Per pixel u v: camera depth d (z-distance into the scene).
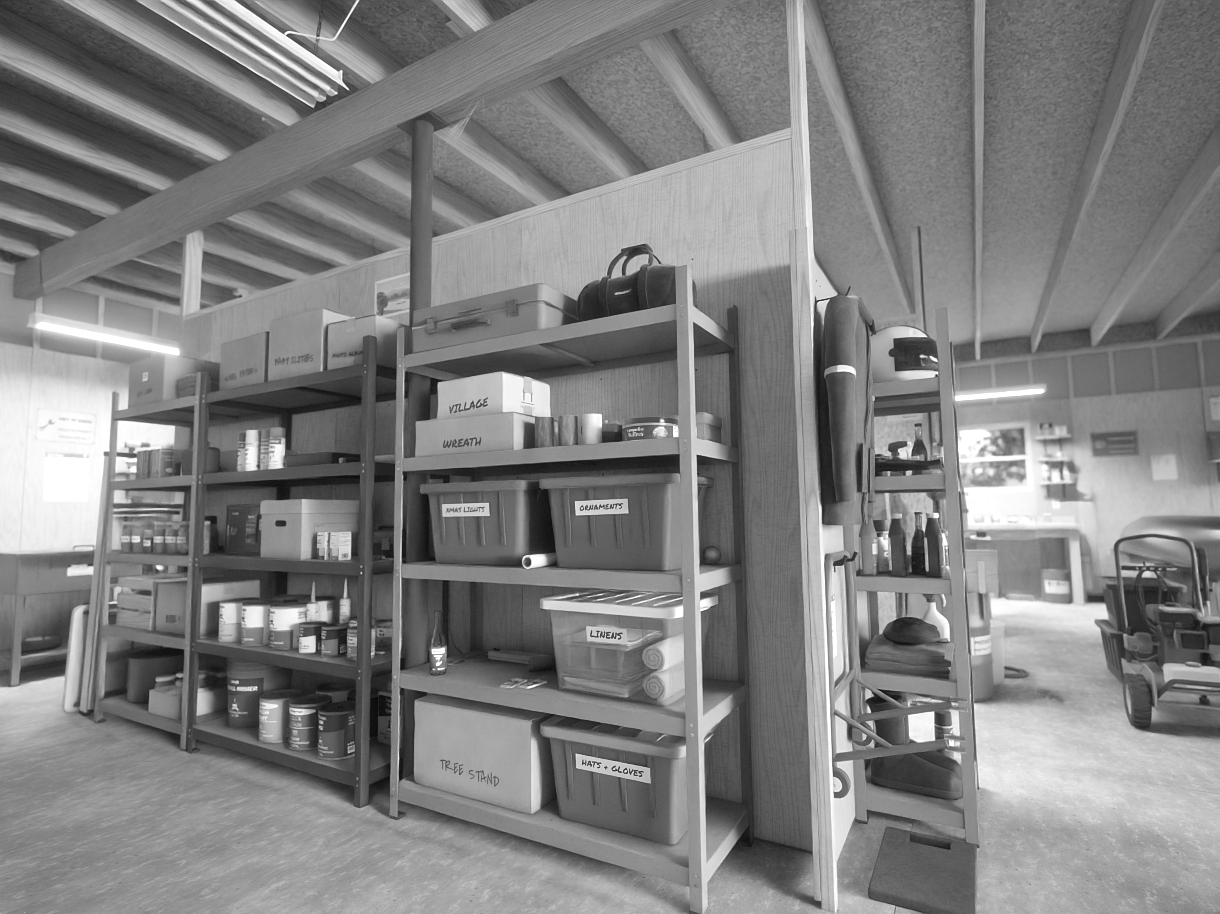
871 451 2.085
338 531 2.908
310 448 3.444
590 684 2.065
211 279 5.240
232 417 3.752
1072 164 4.074
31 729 3.380
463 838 2.180
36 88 3.226
